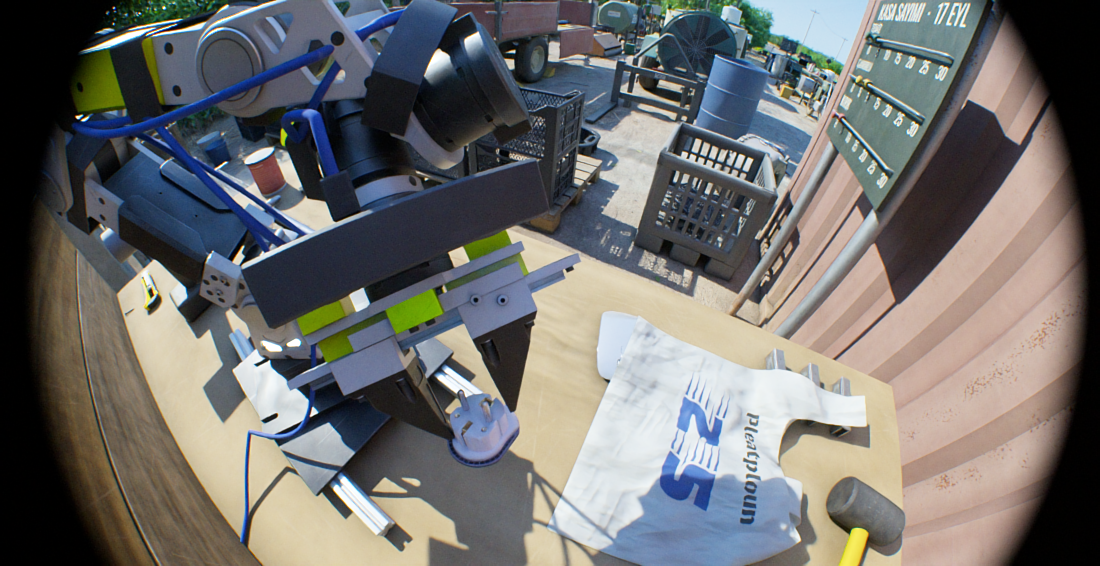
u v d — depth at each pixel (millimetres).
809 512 294
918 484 377
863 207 889
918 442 403
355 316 170
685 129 1838
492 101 150
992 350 298
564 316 472
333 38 104
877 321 715
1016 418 217
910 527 340
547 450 347
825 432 364
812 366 405
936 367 450
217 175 181
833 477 320
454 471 322
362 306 410
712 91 2853
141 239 143
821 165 946
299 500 270
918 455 389
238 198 633
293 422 296
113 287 532
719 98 2818
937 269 492
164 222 153
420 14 125
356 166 160
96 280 318
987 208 355
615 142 2899
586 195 2237
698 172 1456
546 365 418
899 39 458
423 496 299
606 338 428
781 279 1501
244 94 106
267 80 100
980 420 281
